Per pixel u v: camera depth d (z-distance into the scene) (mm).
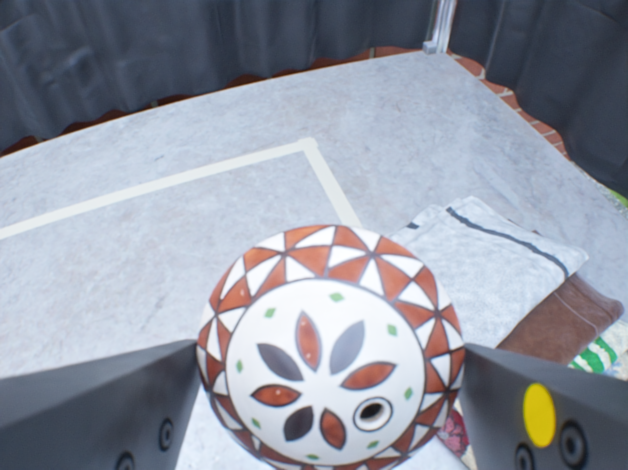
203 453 283
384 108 550
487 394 86
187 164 488
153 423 80
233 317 98
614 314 305
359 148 497
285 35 580
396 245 103
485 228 382
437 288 100
